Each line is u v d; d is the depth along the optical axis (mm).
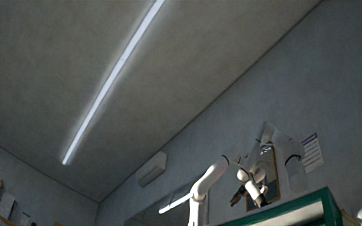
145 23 3116
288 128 2416
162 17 3110
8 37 3477
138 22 3186
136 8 3057
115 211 5694
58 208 6283
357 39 2024
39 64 3809
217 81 3701
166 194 3981
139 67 3674
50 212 6079
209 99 3955
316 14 2681
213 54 3398
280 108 2632
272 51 3172
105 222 5990
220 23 3082
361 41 1971
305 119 2269
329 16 2475
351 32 2119
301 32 2808
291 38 2932
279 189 2194
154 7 2961
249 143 2835
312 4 2738
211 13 3007
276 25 3000
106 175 5958
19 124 5024
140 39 3355
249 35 3144
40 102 4438
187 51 3411
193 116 4248
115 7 3068
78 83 4010
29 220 5584
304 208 981
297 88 2525
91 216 6814
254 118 2945
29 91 4268
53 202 6265
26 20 3260
